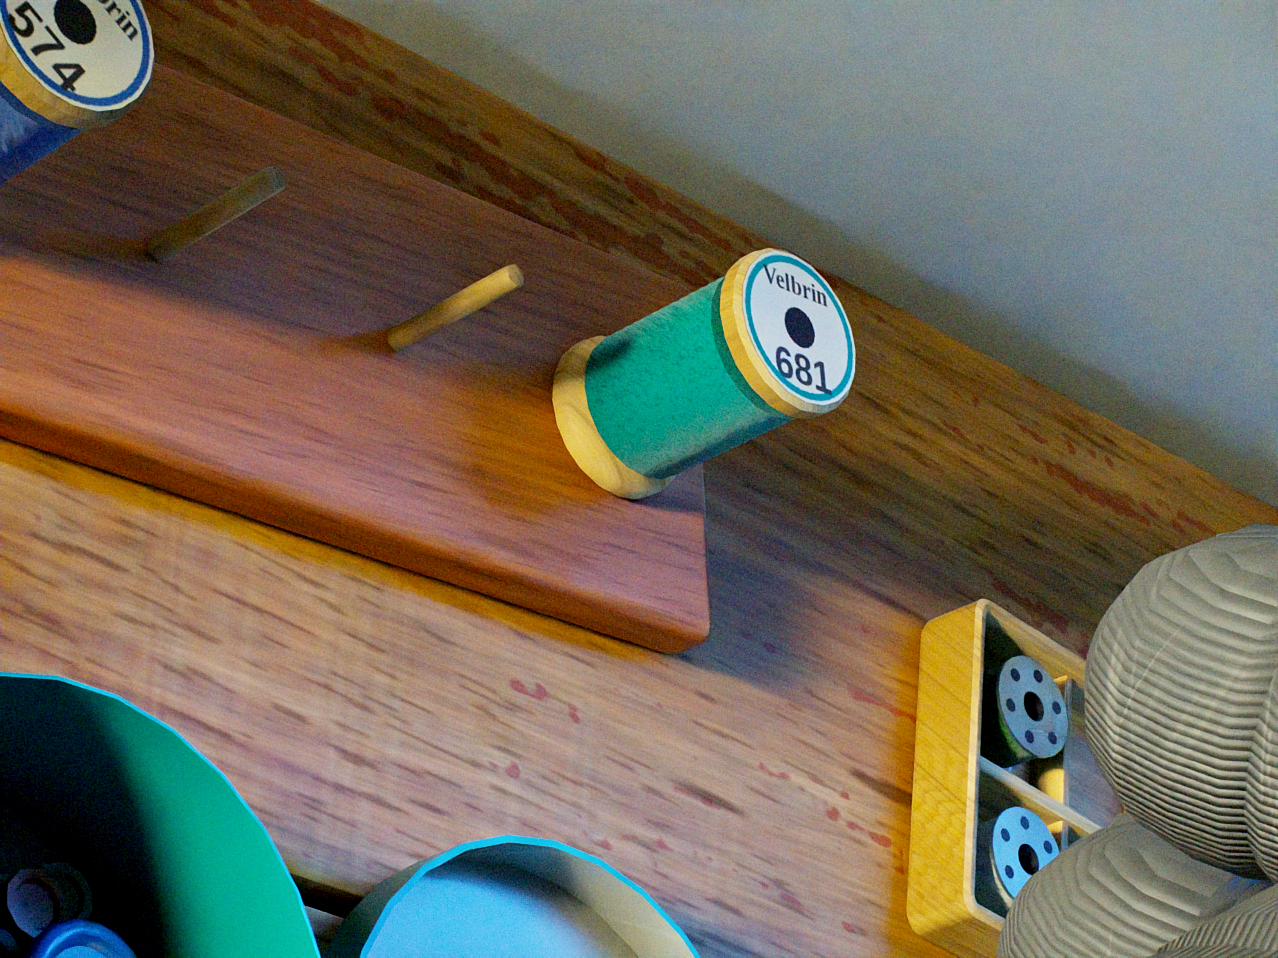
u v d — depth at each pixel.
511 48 0.688
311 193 0.599
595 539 0.620
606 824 0.616
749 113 0.708
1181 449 0.832
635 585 0.624
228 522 0.577
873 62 0.692
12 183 0.552
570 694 0.621
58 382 0.545
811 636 0.674
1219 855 0.142
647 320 0.617
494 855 0.586
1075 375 0.801
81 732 0.504
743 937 0.632
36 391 0.541
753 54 0.690
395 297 0.605
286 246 0.590
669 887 0.622
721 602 0.658
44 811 0.523
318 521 0.580
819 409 0.602
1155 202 0.737
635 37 0.685
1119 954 0.153
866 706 0.679
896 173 0.727
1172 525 0.775
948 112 0.708
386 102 0.639
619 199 0.677
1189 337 0.786
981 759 0.676
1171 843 0.145
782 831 0.649
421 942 0.573
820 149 0.719
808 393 0.600
